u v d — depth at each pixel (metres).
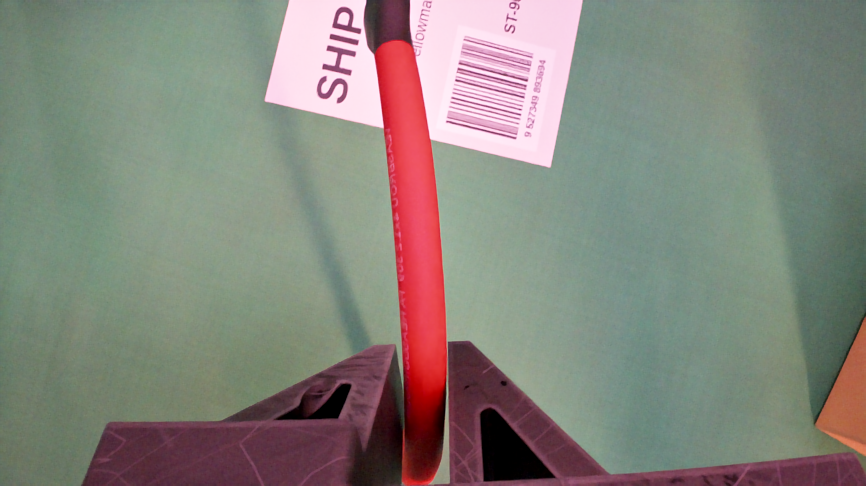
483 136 0.263
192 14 0.247
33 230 0.237
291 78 0.252
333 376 0.107
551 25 0.268
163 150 0.245
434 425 0.119
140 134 0.244
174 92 0.246
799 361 0.284
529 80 0.266
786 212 0.284
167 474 0.071
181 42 0.247
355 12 0.256
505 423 0.106
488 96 0.264
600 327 0.270
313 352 0.253
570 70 0.270
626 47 0.273
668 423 0.274
